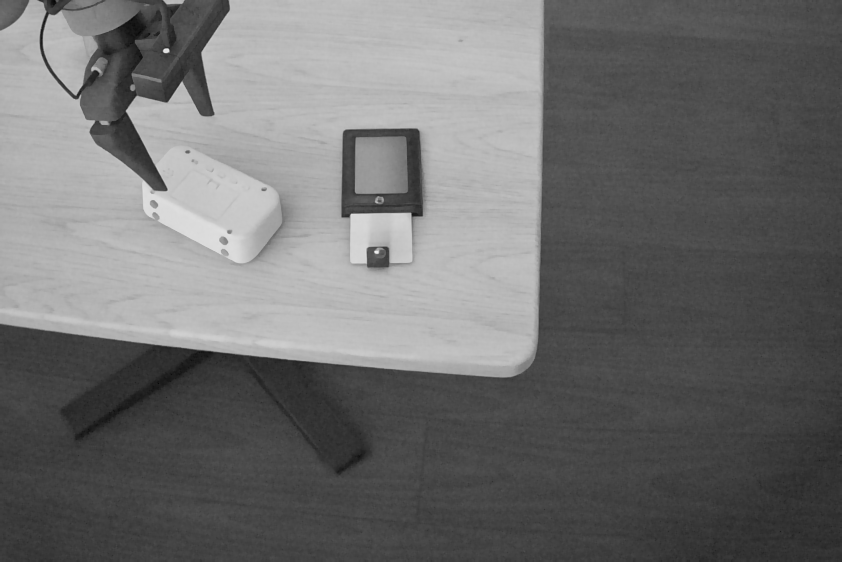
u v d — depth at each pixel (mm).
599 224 2006
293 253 1085
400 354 1006
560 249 1971
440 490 1659
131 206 1128
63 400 1773
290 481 1674
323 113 1211
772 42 2319
